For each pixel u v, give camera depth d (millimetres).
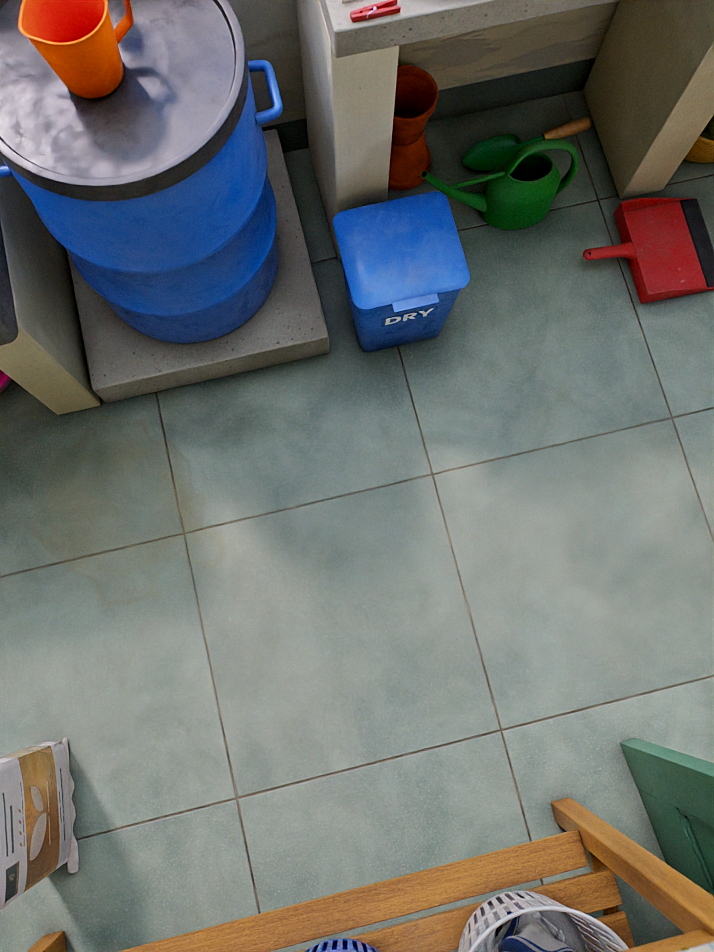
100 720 1629
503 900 1310
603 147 1906
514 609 1682
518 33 1704
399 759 1617
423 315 1636
